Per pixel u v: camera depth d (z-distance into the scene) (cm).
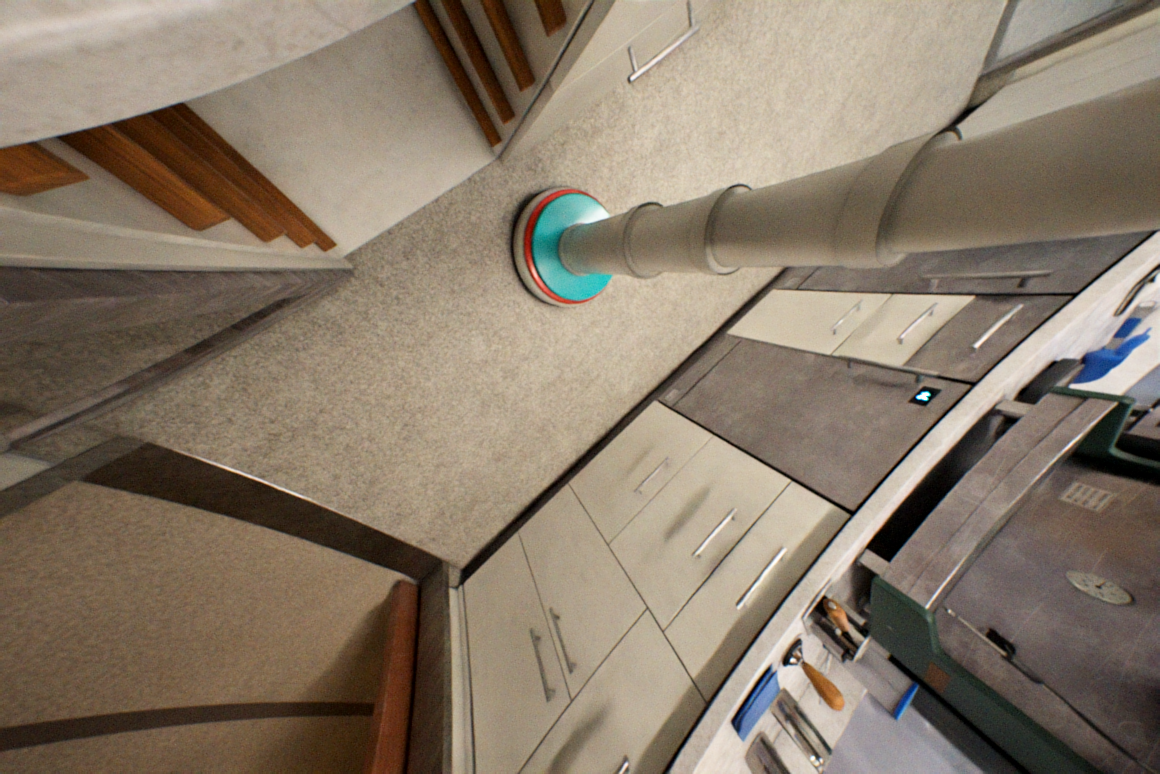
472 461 118.7
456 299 96.5
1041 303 96.6
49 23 8.6
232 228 36.8
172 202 29.1
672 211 52.4
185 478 81.6
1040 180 23.9
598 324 126.0
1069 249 105.1
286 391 84.3
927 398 90.1
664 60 104.1
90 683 89.5
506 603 108.2
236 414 81.5
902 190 28.8
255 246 37.9
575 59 41.7
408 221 84.3
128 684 92.9
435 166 74.2
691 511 98.3
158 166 28.3
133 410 74.3
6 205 19.0
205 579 91.4
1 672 82.3
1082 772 65.0
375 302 86.7
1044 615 76.2
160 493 80.8
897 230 29.7
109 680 90.9
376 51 64.7
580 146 99.5
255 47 10.6
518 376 116.1
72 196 22.7
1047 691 71.0
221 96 58.6
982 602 79.6
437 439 108.8
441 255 90.6
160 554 85.3
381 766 81.5
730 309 164.5
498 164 90.1
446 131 73.2
